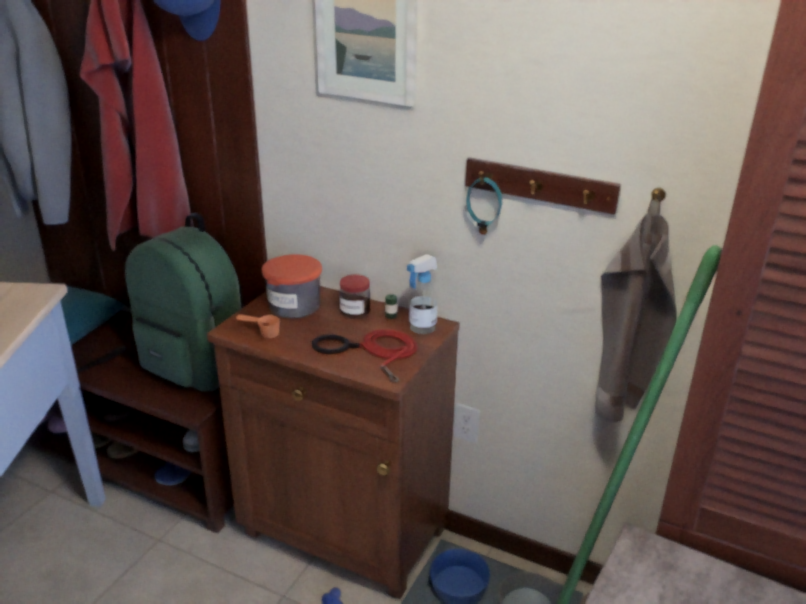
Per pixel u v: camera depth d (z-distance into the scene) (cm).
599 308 187.1
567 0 160.0
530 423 211.5
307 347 195.7
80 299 256.1
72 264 269.8
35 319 200.3
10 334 193.6
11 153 232.3
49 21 225.3
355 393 188.4
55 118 232.2
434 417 207.7
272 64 199.1
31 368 204.0
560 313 192.5
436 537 240.4
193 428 217.7
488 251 194.1
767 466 128.0
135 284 223.7
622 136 166.9
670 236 171.6
